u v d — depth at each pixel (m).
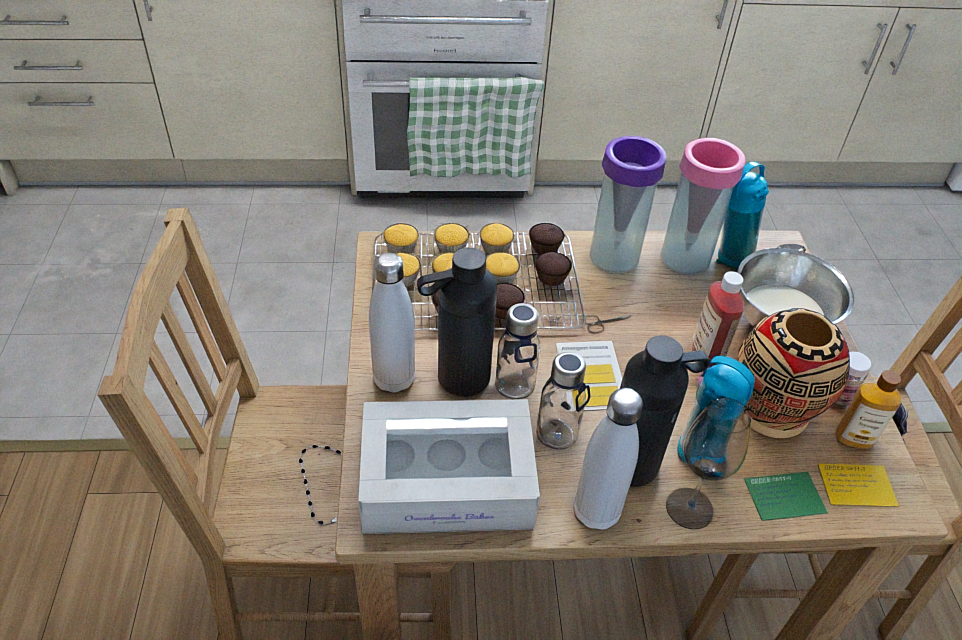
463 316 1.223
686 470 1.278
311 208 2.872
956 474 2.207
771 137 2.858
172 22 2.443
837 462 1.301
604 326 1.487
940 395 1.665
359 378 1.378
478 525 1.179
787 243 1.673
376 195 2.903
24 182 2.888
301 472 1.588
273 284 2.601
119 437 2.174
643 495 1.244
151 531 1.989
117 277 2.592
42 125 2.662
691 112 2.768
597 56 2.602
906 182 3.115
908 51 2.648
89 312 2.482
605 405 1.358
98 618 1.834
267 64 2.557
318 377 2.346
